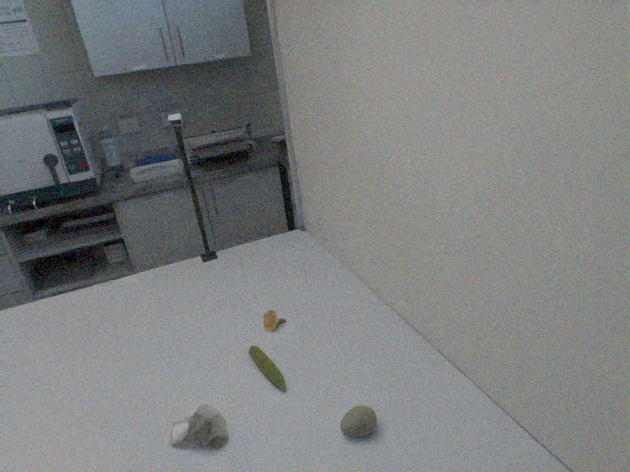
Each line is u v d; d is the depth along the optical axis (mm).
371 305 1349
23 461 973
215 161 2753
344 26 1139
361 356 1150
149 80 2843
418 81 918
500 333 889
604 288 645
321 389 1062
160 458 938
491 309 895
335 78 1264
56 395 1152
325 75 1320
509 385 907
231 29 2618
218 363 1191
